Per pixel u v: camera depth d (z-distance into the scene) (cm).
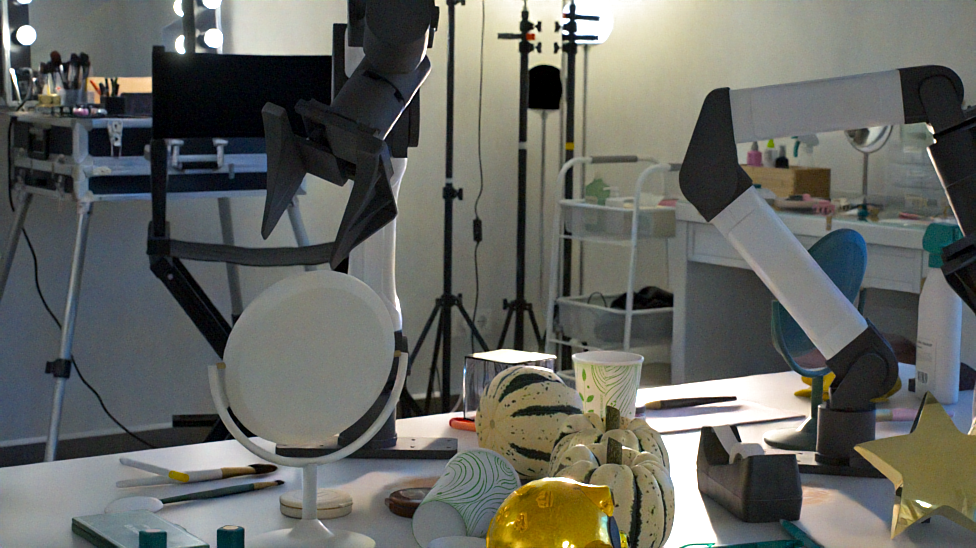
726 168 210.4
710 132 210.2
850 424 212.9
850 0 574.8
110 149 498.4
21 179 524.2
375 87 178.7
